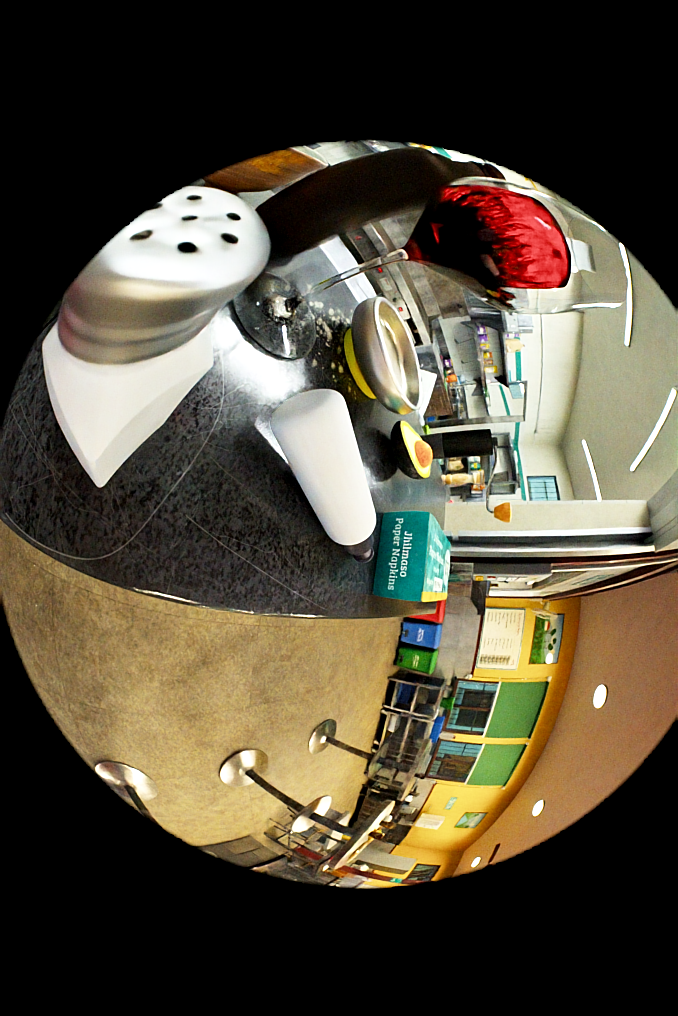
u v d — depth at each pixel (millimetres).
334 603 198
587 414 2080
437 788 1960
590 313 971
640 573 558
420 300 1803
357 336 175
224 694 902
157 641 661
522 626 2817
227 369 104
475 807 1320
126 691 411
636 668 639
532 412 3044
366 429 255
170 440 81
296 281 137
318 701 1612
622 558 432
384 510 295
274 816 674
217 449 106
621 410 1208
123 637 509
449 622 3416
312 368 171
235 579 115
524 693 2312
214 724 768
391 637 3075
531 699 2200
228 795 522
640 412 874
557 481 3307
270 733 1096
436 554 295
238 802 535
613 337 814
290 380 150
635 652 763
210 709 789
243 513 122
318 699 1616
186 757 491
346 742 1928
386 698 2980
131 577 63
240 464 120
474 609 3312
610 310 598
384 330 243
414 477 318
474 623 3223
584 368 1739
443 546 344
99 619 423
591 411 1936
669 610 467
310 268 149
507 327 1474
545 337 1761
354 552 196
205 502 101
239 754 794
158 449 76
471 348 2385
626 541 377
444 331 2261
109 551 55
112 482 56
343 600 211
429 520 261
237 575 117
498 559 672
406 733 2429
